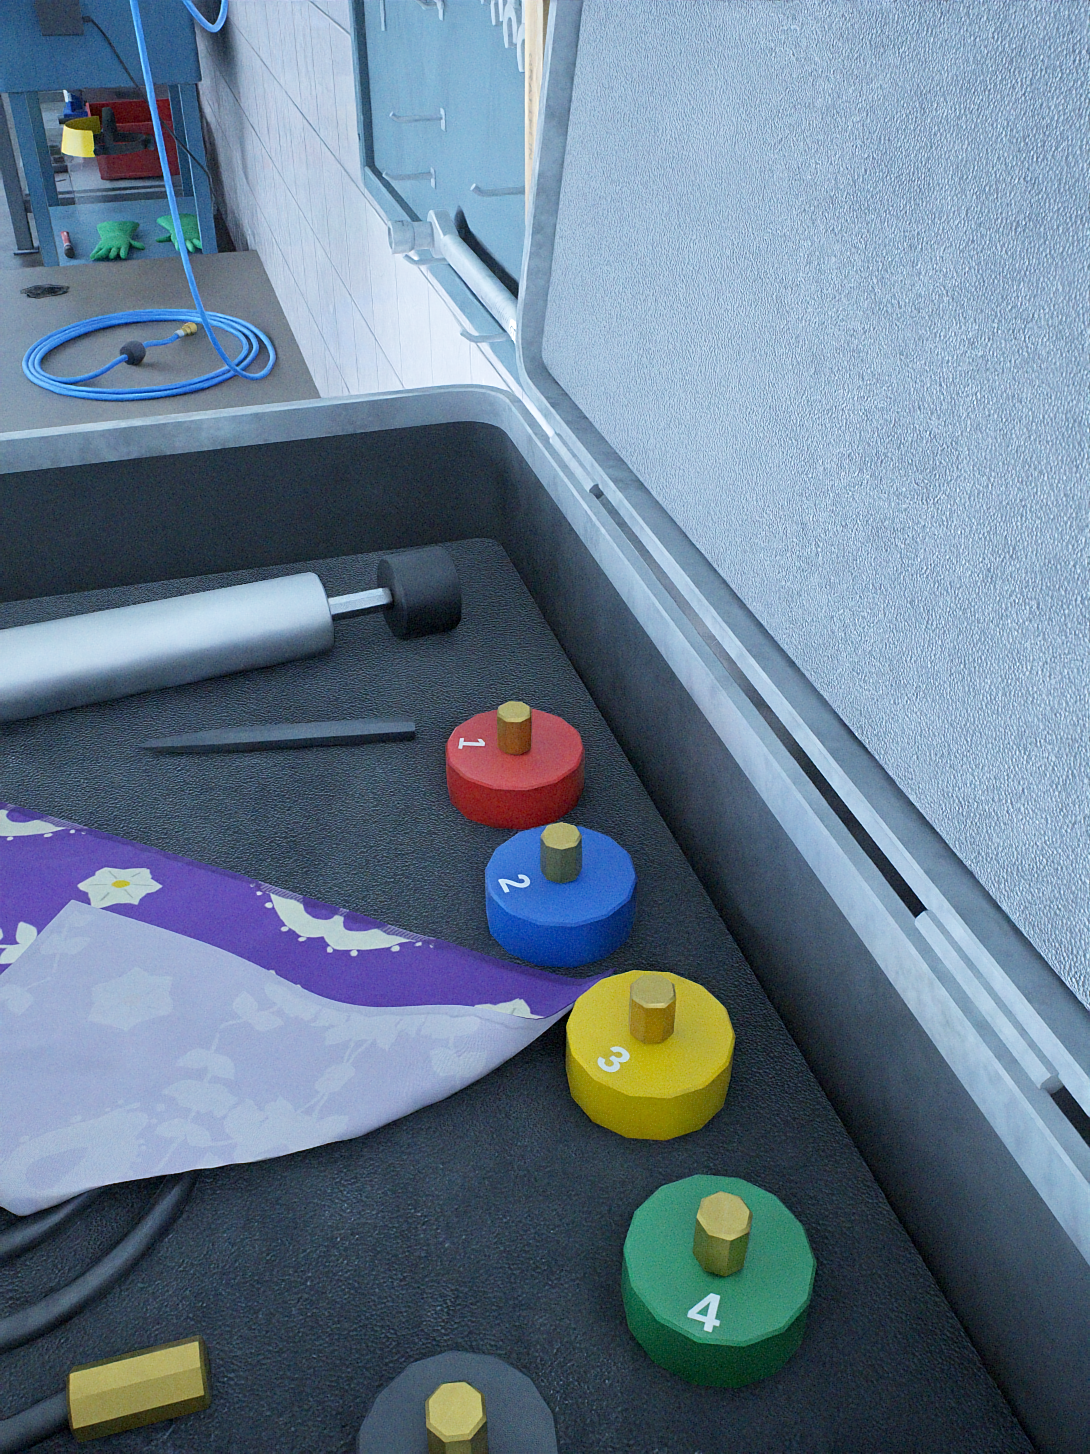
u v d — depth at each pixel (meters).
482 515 0.743
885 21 0.385
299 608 0.616
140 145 3.931
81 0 3.261
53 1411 0.336
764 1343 0.343
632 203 0.570
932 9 0.363
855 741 0.428
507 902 0.474
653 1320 0.348
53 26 3.232
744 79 0.468
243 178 3.671
